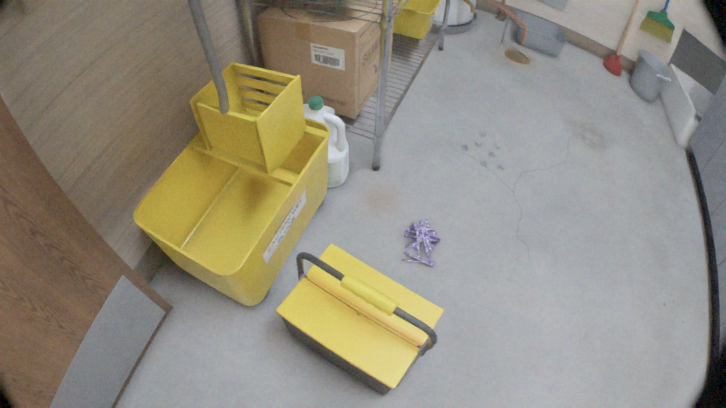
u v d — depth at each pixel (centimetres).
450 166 127.8
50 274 49.9
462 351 89.8
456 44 178.7
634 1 144.9
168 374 83.5
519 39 181.4
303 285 79.9
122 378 76.4
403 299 78.1
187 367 85.4
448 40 180.9
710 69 134.2
